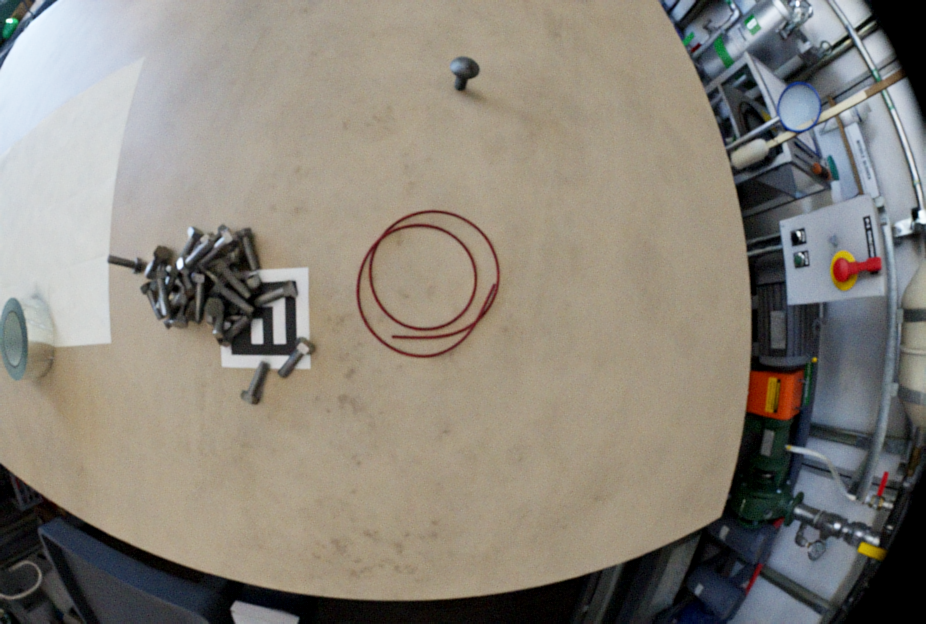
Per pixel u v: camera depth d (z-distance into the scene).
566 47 0.344
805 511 0.279
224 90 0.338
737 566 0.617
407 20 0.346
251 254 0.311
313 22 0.346
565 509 0.300
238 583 0.418
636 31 0.351
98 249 0.323
